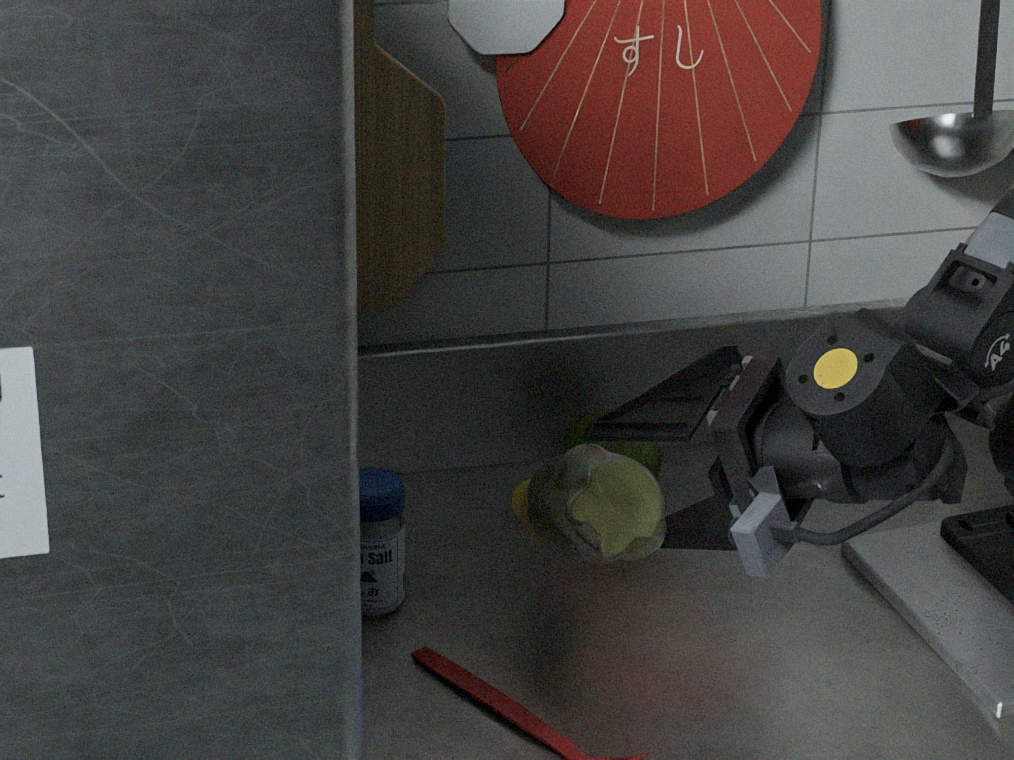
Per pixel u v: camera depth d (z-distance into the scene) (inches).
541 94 61.96
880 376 50.83
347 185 38.57
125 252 38.07
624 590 61.64
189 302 38.73
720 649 59.20
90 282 38.15
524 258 65.77
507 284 66.01
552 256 65.95
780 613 60.77
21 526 39.82
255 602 41.64
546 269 66.09
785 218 67.20
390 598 59.91
